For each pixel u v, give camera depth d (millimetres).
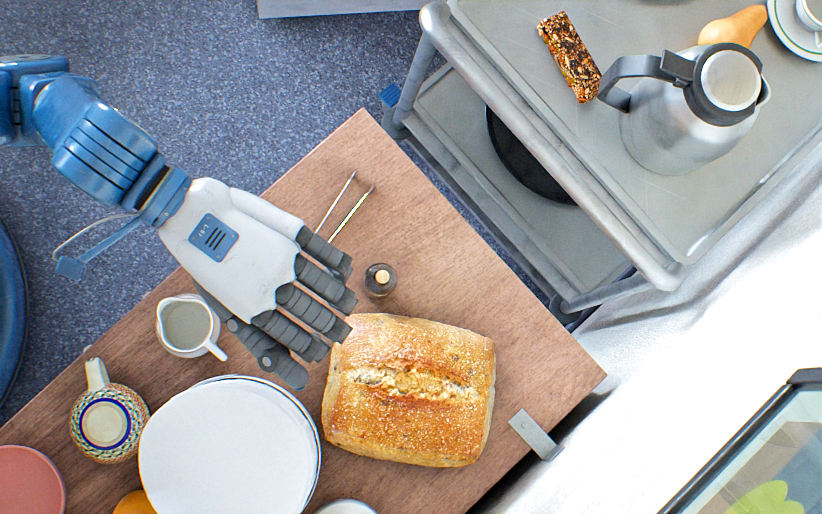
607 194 1659
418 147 2272
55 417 1421
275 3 2304
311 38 2423
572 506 1244
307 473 1241
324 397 1464
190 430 1219
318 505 1487
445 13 1559
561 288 2193
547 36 1629
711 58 1436
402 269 1544
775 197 1928
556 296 2276
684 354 1458
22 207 2251
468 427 1463
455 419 1451
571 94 1654
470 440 1469
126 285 2285
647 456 1189
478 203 2173
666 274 1551
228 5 2389
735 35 1648
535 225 2185
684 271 1597
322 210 1528
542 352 1576
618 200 1646
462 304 1558
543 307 1582
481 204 2174
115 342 1449
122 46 2330
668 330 1667
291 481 1238
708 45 1498
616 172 1657
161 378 1458
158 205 1177
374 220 1542
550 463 1511
